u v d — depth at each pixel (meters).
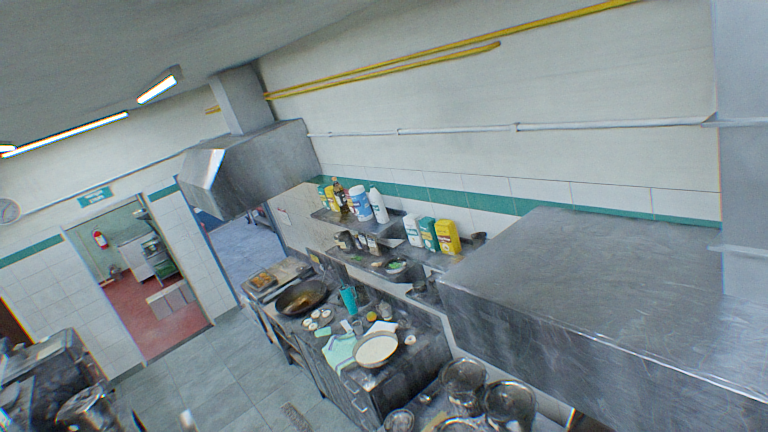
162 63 1.541
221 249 9.090
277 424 4.062
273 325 4.626
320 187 3.401
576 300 1.307
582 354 1.214
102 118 4.551
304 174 3.477
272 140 3.299
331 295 4.248
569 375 1.297
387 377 2.914
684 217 1.476
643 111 1.431
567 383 1.321
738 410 0.922
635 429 1.184
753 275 1.073
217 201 3.137
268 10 1.172
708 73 1.248
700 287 1.196
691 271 1.263
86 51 0.863
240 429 4.157
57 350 3.595
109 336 5.475
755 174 0.976
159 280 8.167
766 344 0.980
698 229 1.426
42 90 1.175
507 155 1.968
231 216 3.205
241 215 10.863
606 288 1.312
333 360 3.235
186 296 7.126
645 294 1.239
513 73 1.752
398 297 3.504
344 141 3.076
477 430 2.322
